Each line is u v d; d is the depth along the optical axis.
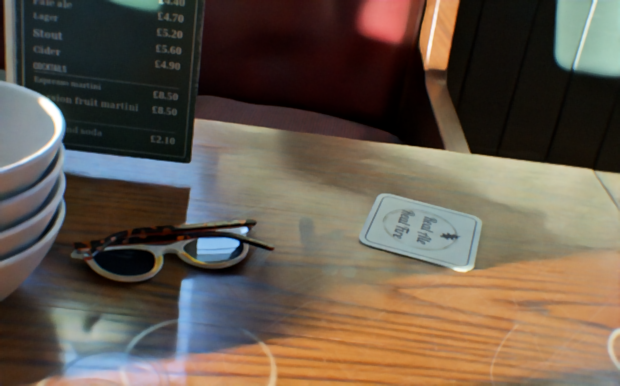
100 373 0.482
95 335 0.511
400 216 0.697
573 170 0.836
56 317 0.521
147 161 0.726
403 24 1.328
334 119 1.277
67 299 0.539
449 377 0.523
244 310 0.555
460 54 1.465
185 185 0.697
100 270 0.558
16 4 0.642
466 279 0.627
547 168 0.831
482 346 0.556
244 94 1.390
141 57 0.663
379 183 0.750
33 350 0.492
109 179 0.688
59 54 0.661
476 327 0.574
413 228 0.682
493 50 1.460
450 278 0.625
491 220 0.717
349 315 0.566
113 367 0.488
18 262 0.469
